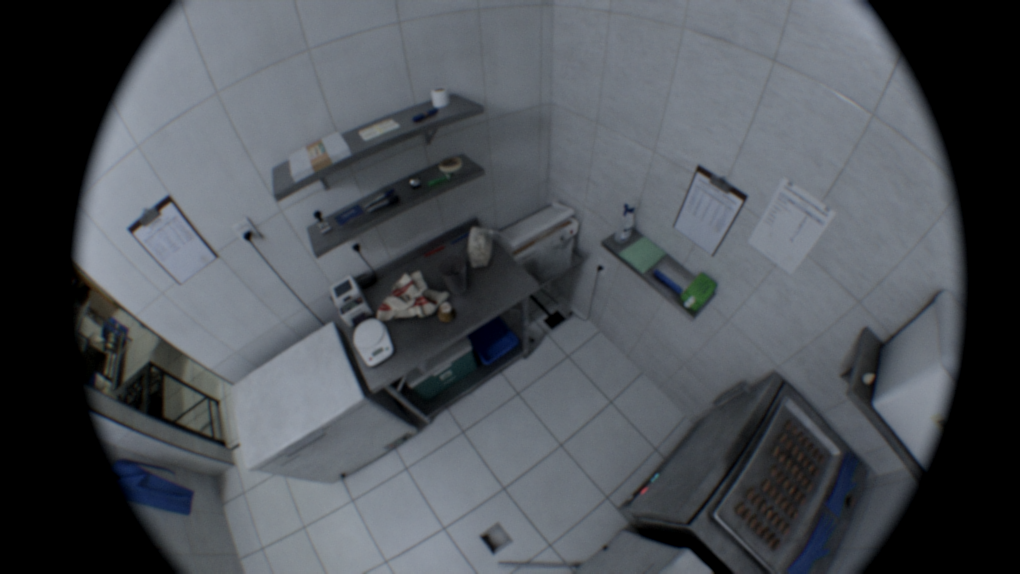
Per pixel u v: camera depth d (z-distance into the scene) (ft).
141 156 1.555
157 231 2.072
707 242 3.763
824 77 1.571
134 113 1.274
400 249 4.958
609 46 3.286
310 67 2.378
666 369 5.942
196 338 3.122
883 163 1.462
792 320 3.072
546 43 3.906
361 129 3.137
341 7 2.124
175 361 6.661
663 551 2.762
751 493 2.498
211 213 2.528
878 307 1.967
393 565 4.292
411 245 5.060
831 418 2.867
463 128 4.192
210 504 4.017
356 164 3.530
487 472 5.569
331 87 2.683
